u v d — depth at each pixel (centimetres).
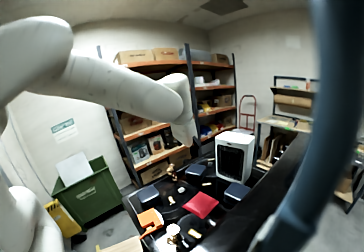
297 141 39.6
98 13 81.9
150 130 169.2
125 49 146.3
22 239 11.0
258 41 150.4
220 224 19.6
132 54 121.9
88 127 165.6
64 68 11.3
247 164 59.7
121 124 154.4
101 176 149.1
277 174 26.6
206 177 76.2
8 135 73.4
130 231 155.8
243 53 185.1
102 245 139.5
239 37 169.1
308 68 117.2
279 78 164.4
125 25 124.5
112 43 130.7
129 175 236.5
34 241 15.9
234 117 281.0
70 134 151.8
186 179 77.4
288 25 95.2
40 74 7.1
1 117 6.9
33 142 118.6
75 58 12.1
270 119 178.4
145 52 129.5
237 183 60.1
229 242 16.5
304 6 54.1
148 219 53.6
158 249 44.0
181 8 116.2
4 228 8.3
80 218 146.0
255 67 185.5
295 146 36.5
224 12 126.7
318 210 5.4
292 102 152.8
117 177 224.4
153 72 187.7
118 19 112.5
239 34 164.9
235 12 122.5
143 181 196.4
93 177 142.9
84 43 107.5
